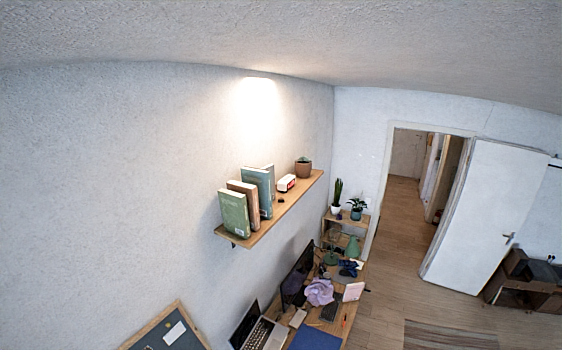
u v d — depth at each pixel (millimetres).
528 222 1268
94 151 369
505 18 134
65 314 292
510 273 1263
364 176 2225
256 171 798
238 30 327
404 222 3414
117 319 427
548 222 1114
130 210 475
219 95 705
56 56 216
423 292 1957
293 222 1596
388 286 2158
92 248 378
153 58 428
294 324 1201
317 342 1043
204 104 653
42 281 256
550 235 1109
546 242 1147
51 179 285
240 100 813
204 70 618
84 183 356
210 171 738
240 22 288
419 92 1618
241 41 402
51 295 270
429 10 188
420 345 1357
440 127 1605
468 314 1489
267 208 839
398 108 1784
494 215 1418
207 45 403
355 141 2146
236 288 1010
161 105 512
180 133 592
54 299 275
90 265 371
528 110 1052
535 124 1041
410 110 1726
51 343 240
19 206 224
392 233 3156
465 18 176
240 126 846
